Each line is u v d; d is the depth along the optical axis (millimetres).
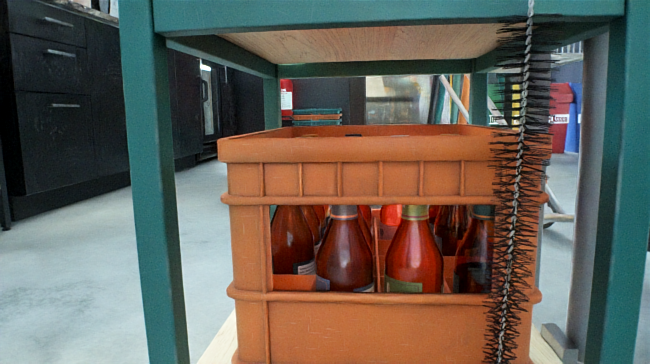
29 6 1616
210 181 2565
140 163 349
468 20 316
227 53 528
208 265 1121
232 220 424
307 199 403
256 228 418
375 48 629
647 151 307
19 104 1578
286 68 800
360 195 403
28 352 700
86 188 2082
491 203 386
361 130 757
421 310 414
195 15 329
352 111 1700
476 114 775
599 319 338
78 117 1922
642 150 308
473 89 769
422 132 747
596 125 437
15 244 1329
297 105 4241
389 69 782
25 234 1447
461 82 4051
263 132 602
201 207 1838
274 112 812
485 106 771
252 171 410
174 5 330
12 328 783
